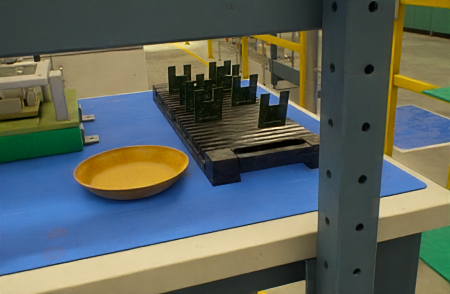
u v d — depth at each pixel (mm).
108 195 572
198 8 386
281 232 505
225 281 535
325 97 436
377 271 593
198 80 853
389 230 535
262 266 496
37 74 742
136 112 944
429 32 7576
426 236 2138
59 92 721
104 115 934
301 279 569
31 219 551
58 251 485
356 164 432
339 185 437
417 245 600
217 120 778
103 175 650
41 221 546
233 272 487
